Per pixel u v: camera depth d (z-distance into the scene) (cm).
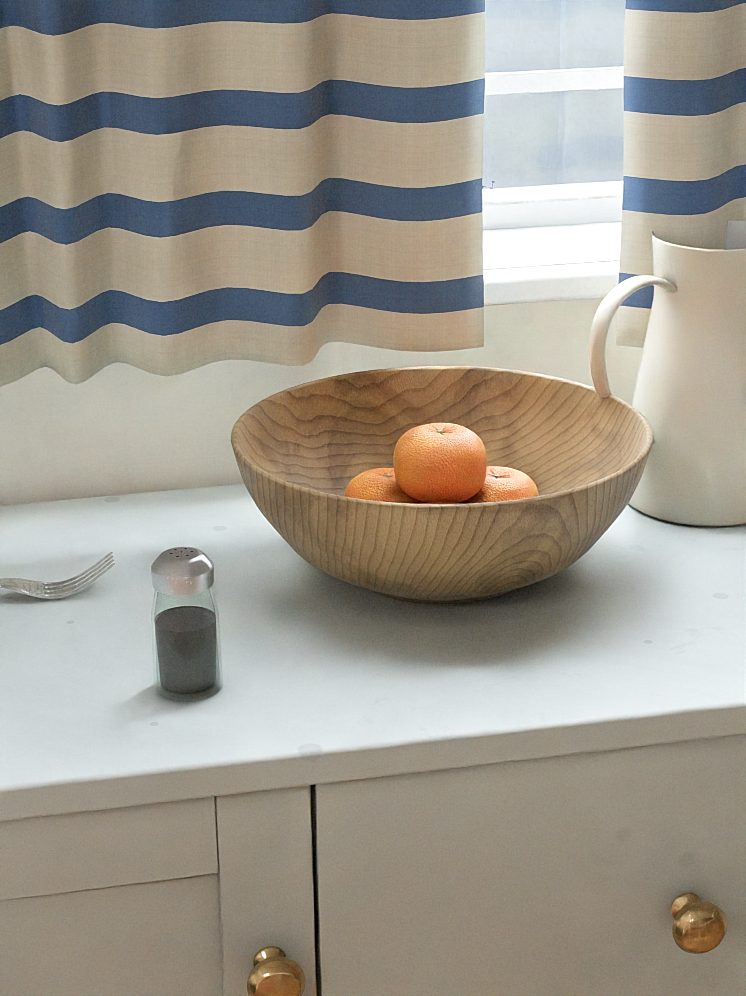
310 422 139.8
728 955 122.4
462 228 139.1
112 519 143.1
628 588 130.2
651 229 139.1
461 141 136.6
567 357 152.9
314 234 137.3
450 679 118.1
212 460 149.8
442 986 118.8
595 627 124.6
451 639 123.3
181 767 108.6
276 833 112.6
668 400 138.4
